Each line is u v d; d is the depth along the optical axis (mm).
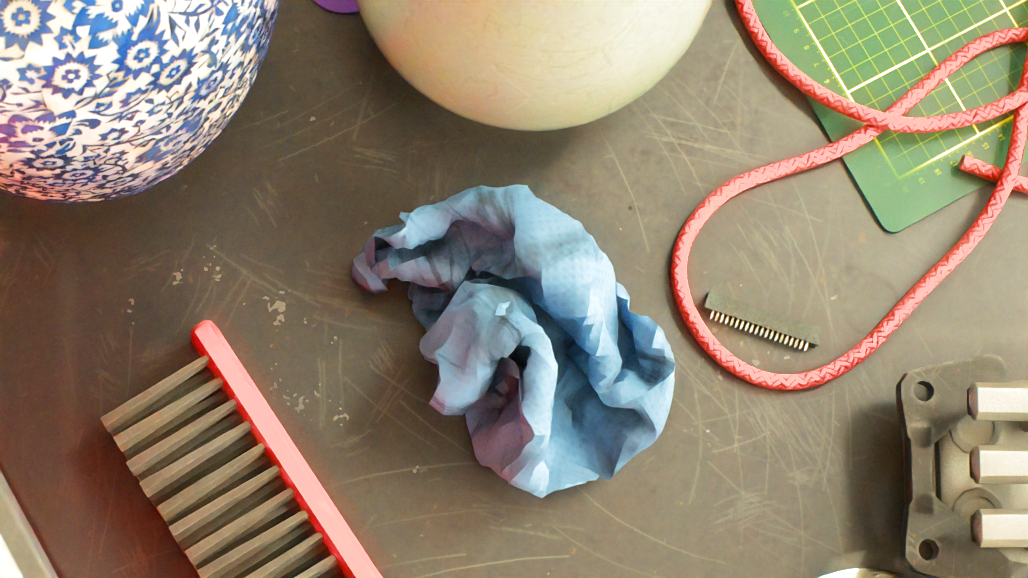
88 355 835
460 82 759
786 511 832
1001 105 845
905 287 849
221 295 841
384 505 828
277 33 861
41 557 584
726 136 858
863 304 847
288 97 856
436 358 778
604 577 825
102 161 667
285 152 852
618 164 855
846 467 835
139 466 794
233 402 800
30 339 836
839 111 849
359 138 854
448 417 835
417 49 756
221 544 791
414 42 753
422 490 829
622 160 855
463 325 775
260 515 793
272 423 796
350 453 831
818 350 843
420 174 852
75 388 833
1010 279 851
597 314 771
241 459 796
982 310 848
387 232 810
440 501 829
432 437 833
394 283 844
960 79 863
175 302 840
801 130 859
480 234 806
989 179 850
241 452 822
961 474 806
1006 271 851
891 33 865
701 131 858
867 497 834
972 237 842
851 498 833
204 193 848
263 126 853
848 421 839
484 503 829
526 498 830
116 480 827
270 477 796
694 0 743
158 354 836
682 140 857
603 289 787
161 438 805
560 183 853
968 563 794
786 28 864
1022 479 772
